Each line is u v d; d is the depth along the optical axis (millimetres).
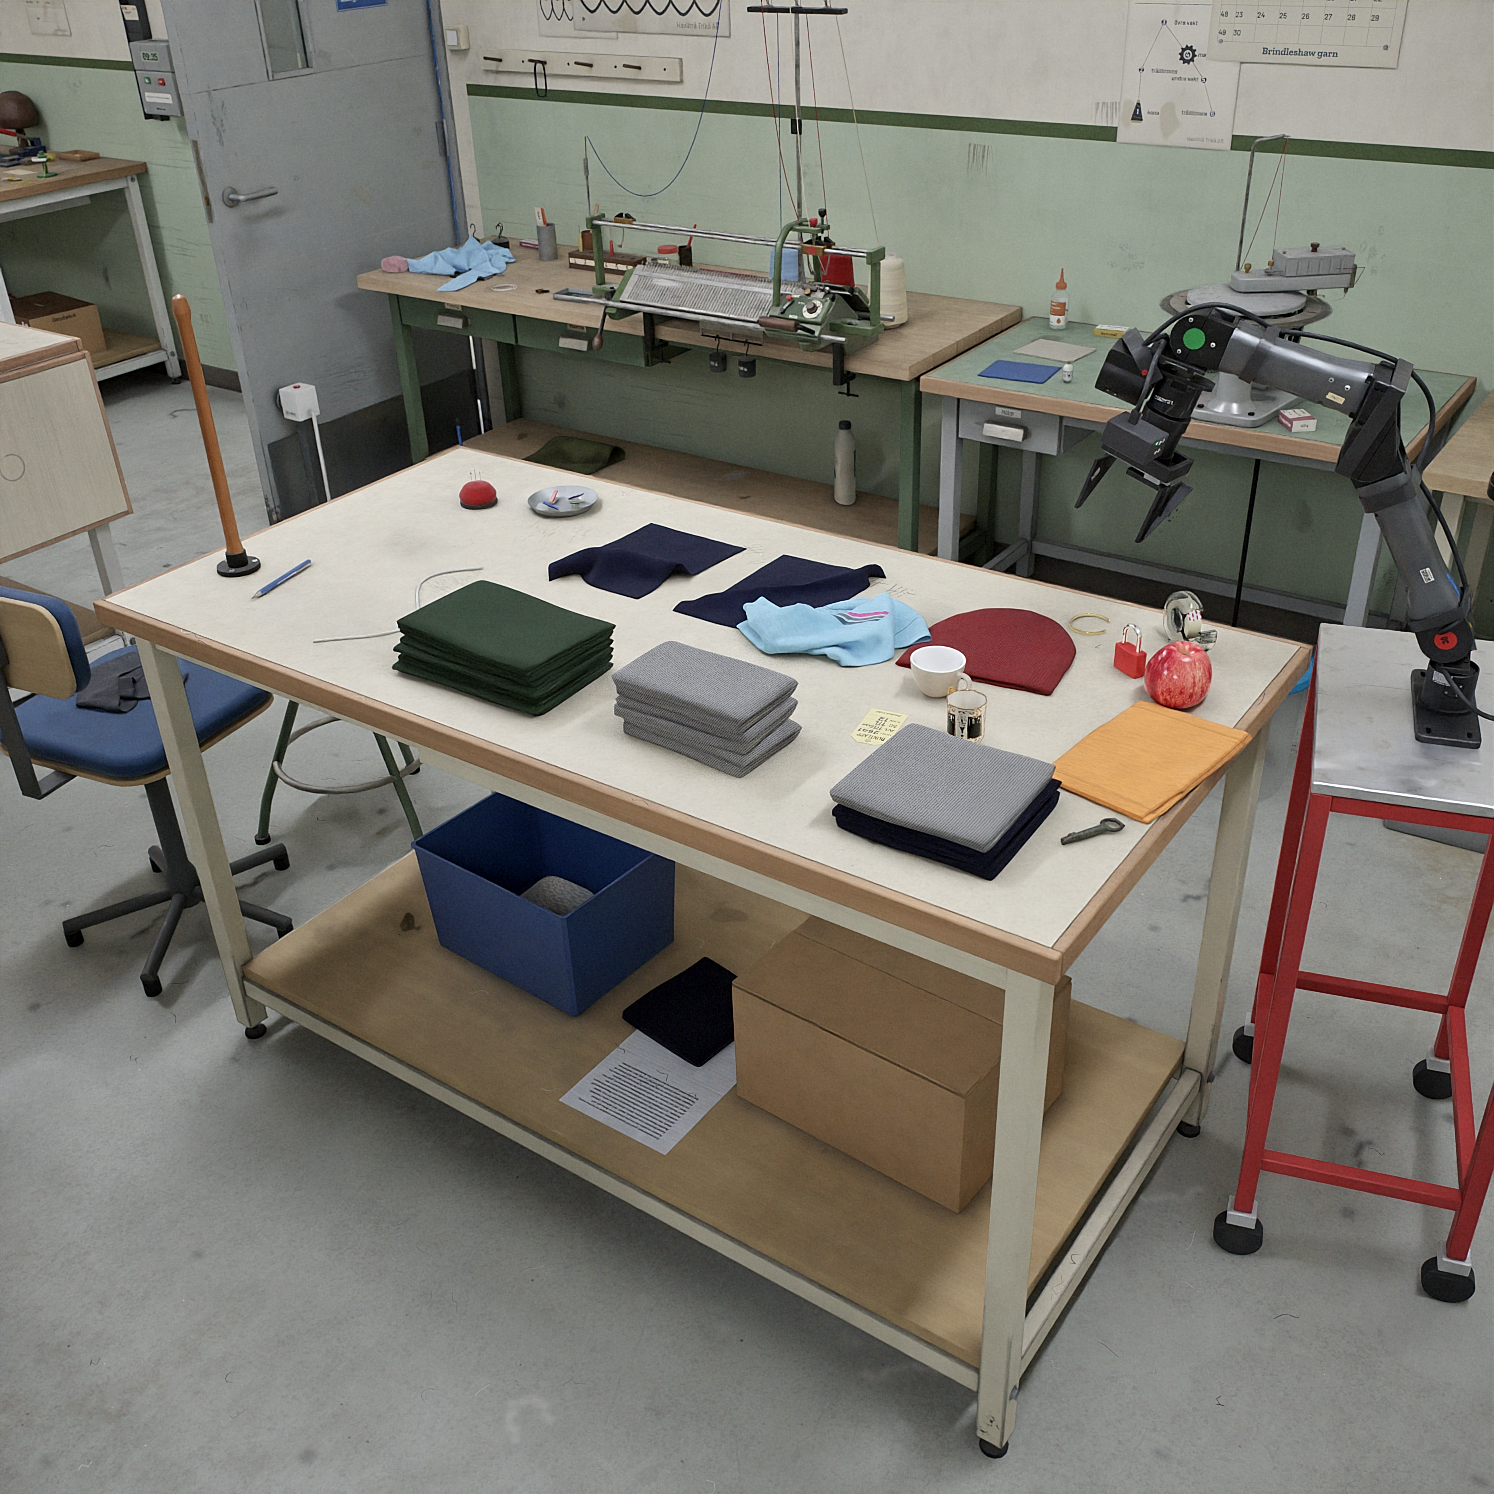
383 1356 2179
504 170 4843
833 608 2193
